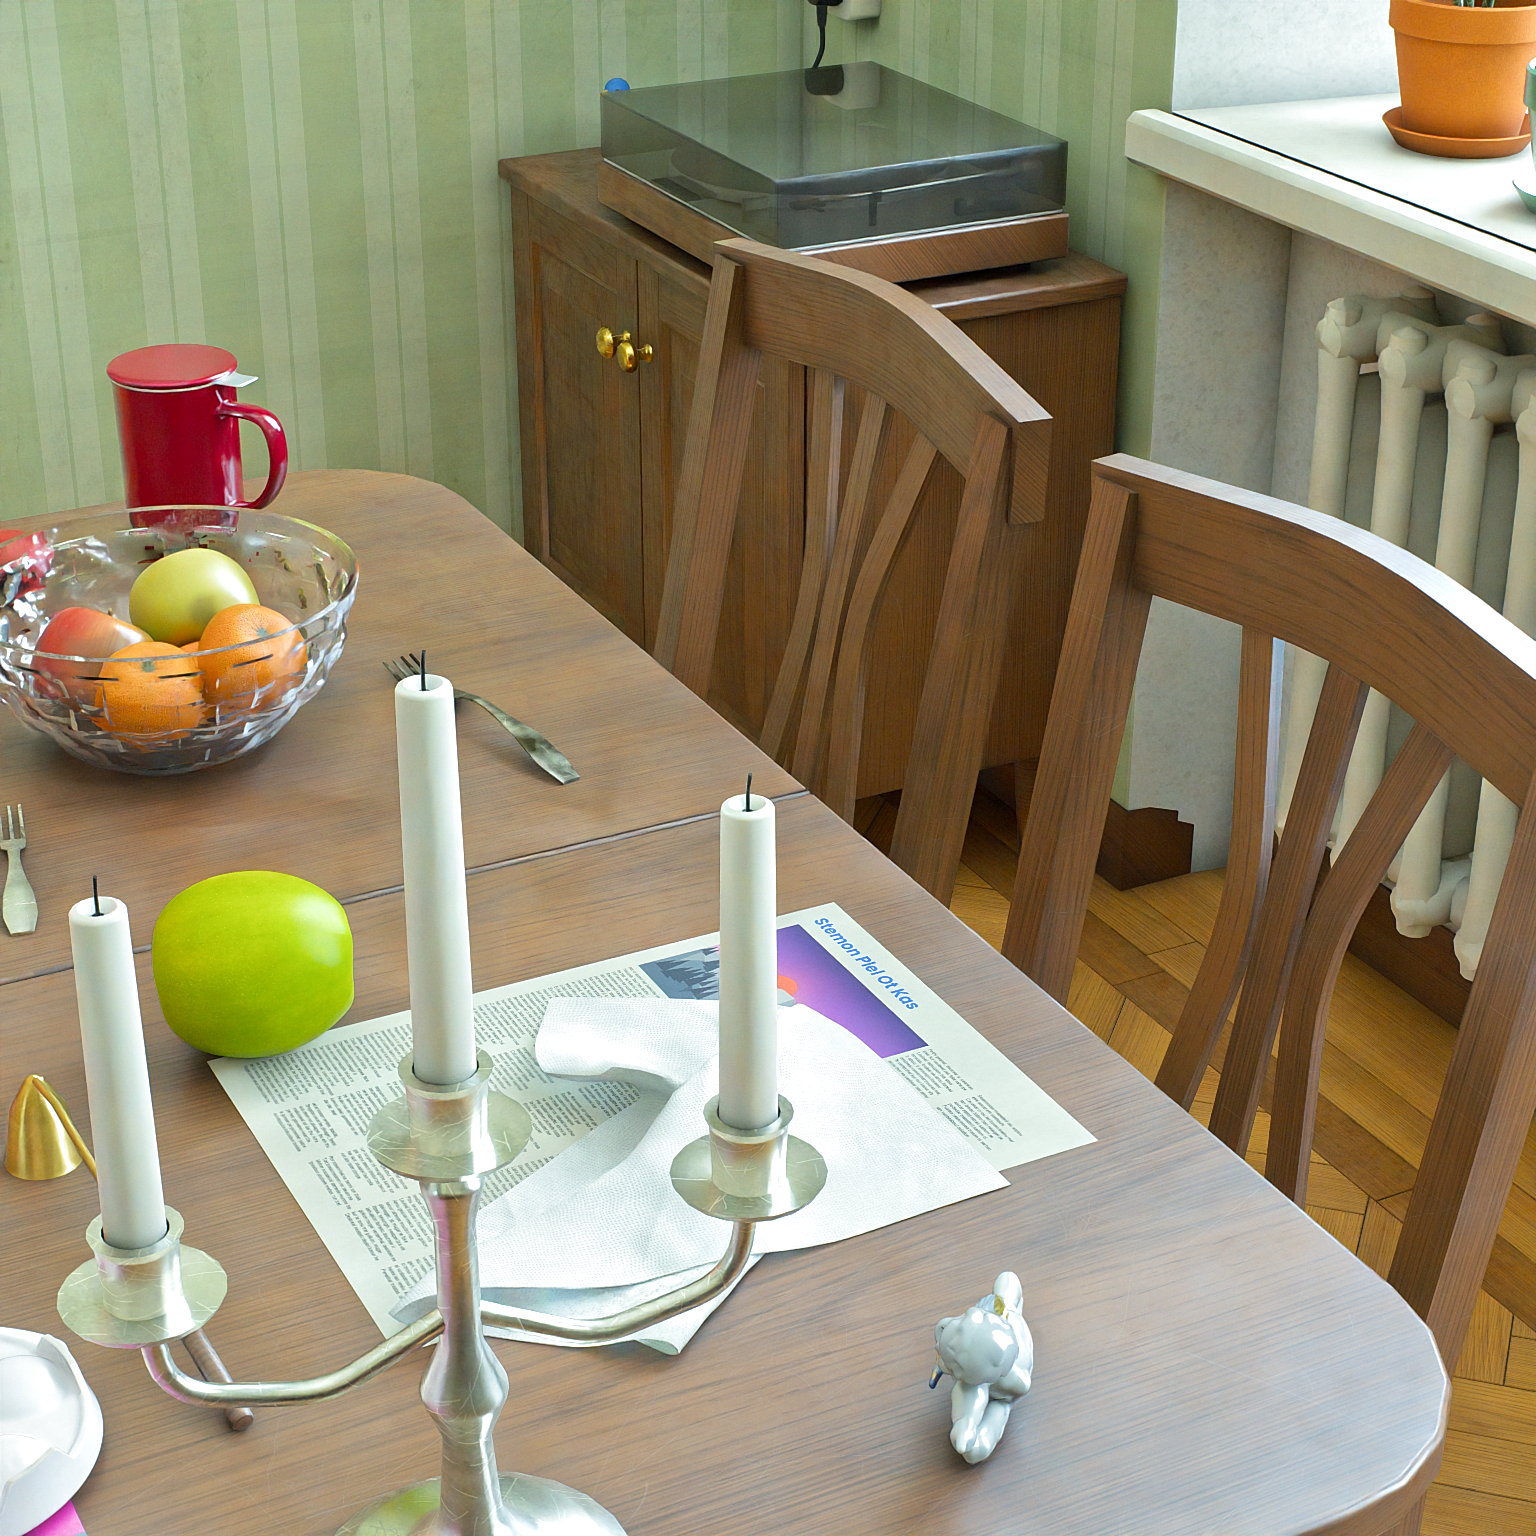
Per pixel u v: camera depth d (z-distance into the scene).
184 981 1.383
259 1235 1.302
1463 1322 1.465
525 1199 1.325
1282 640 1.571
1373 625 1.490
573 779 1.708
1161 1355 1.225
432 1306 1.250
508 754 1.741
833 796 1.968
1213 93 2.789
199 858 1.623
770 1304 1.257
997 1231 1.305
